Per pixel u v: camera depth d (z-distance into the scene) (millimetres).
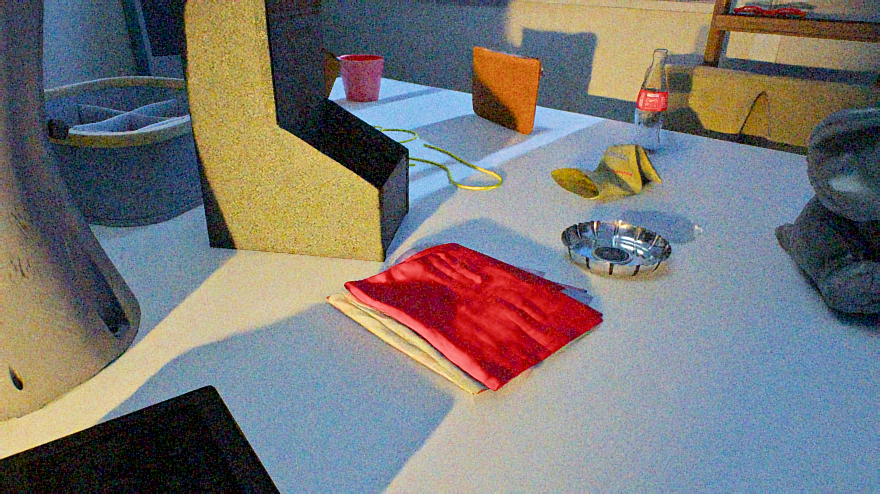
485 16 1942
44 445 351
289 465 384
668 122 1328
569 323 531
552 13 1781
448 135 1144
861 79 1329
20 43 395
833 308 567
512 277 588
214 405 385
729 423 429
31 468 335
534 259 664
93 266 484
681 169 980
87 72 1982
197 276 611
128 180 700
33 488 322
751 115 1252
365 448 399
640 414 436
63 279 445
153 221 728
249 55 575
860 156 548
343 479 375
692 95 1277
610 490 372
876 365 497
